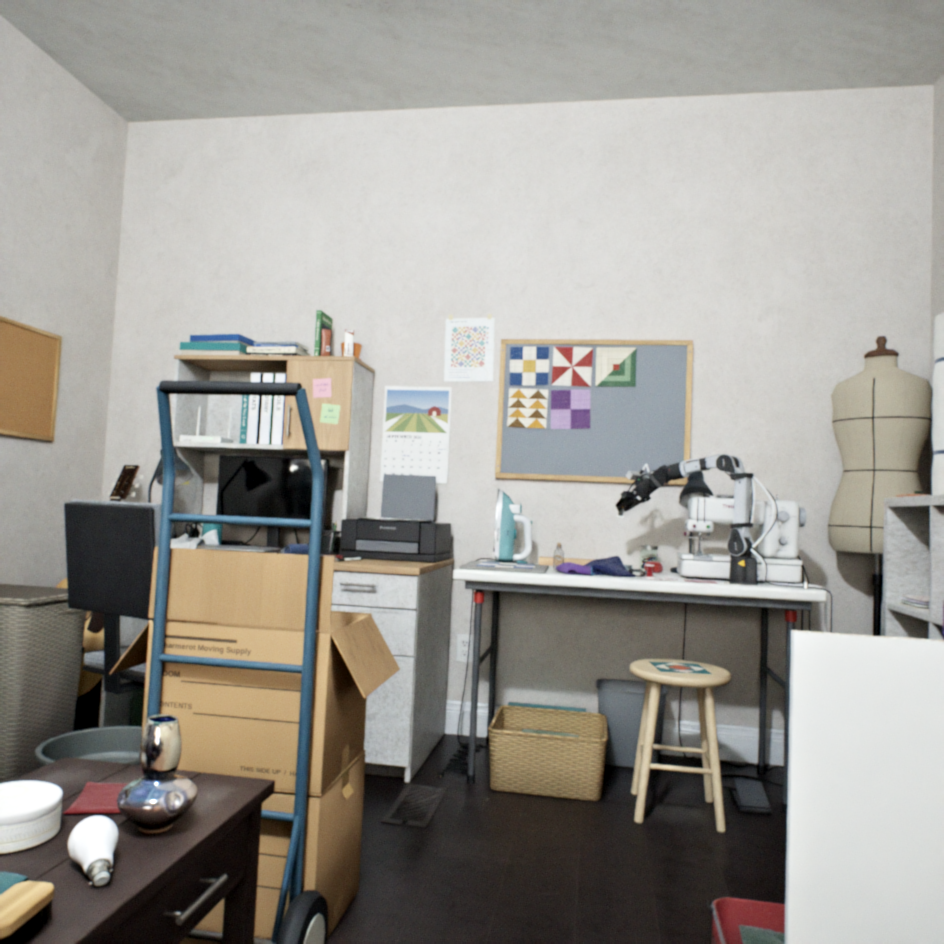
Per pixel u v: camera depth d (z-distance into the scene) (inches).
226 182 139.21
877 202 120.12
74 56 122.54
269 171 137.92
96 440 137.55
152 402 139.00
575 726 111.97
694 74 119.82
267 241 137.14
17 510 119.43
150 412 138.94
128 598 84.69
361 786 72.36
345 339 123.06
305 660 60.98
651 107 127.02
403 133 134.06
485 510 127.54
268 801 62.07
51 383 125.16
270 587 63.20
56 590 104.40
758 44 111.62
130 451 139.13
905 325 118.32
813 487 119.12
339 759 65.99
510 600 125.93
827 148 121.89
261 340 136.16
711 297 123.49
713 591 96.97
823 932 41.87
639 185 126.56
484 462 128.07
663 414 122.86
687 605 121.19
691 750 100.30
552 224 128.61
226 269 138.15
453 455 129.03
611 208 127.10
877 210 120.04
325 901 58.77
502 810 94.33
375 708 102.64
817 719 42.58
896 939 41.25
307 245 135.80
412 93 128.96
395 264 132.83
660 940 66.75
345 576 104.47
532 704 122.58
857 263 120.06
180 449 127.52
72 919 34.41
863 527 105.65
